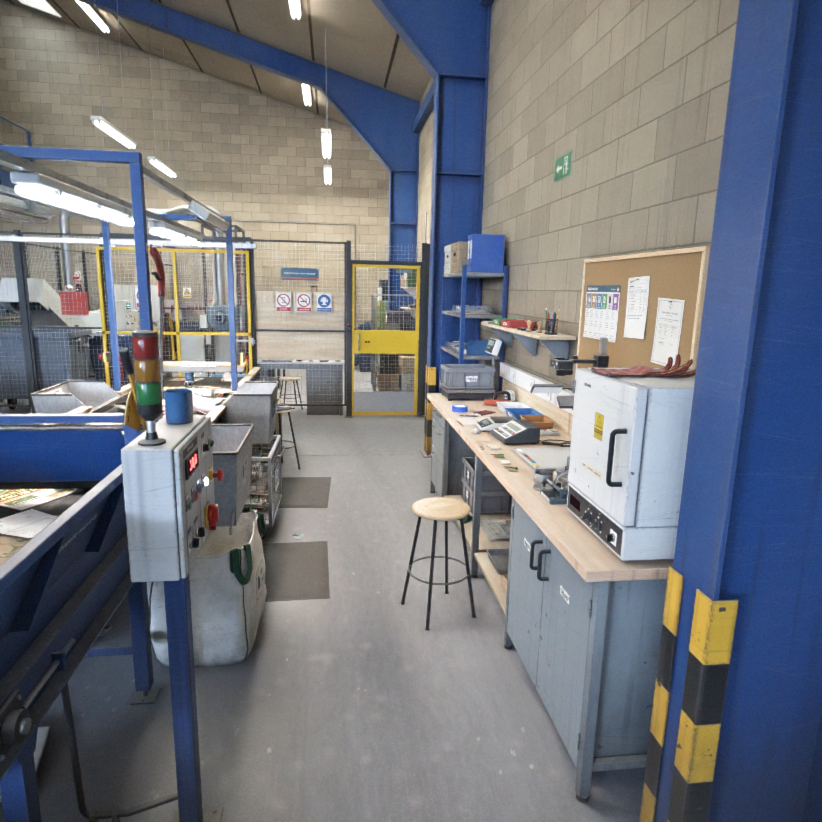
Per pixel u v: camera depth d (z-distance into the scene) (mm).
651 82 2879
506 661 2966
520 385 4710
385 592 3614
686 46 2593
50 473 2396
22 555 1218
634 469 1934
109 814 1997
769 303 1574
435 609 3435
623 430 1940
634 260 2988
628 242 3109
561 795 2183
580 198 3708
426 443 6566
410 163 10683
